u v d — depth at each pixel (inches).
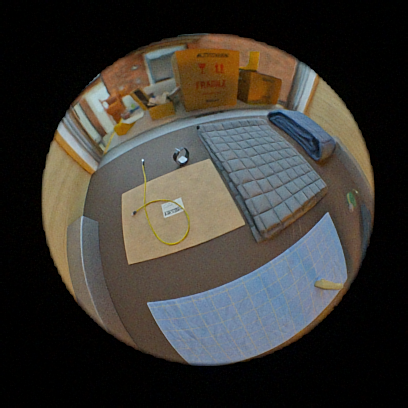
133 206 14.28
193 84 19.88
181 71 15.43
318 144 14.43
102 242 12.08
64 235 7.99
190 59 12.62
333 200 12.66
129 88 47.37
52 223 5.69
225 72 17.73
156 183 15.71
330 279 7.19
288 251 10.58
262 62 48.11
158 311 8.23
